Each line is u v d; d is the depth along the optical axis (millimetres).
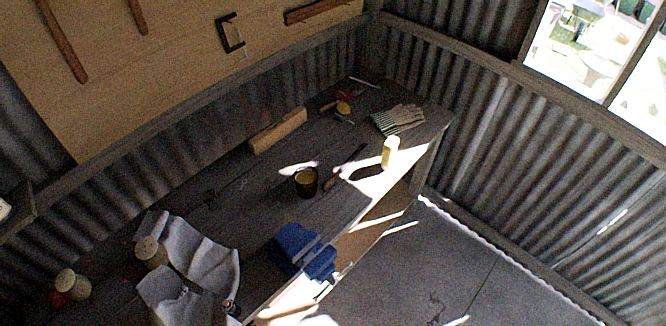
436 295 1694
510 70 1147
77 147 728
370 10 1447
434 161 1852
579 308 1552
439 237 1951
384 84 1564
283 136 1299
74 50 601
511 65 1132
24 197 607
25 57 513
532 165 1349
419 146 1270
